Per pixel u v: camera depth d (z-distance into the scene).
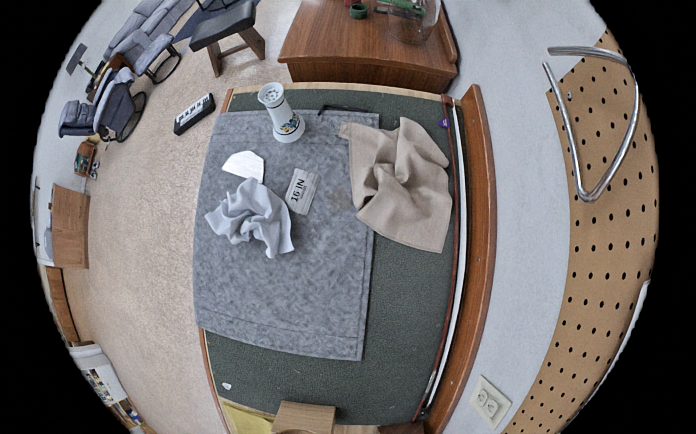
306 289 0.368
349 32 0.457
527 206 0.243
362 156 0.402
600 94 0.070
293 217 0.388
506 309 0.249
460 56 0.430
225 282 0.370
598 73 0.060
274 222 0.382
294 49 0.450
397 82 0.537
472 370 0.276
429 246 0.379
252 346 0.353
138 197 1.304
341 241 0.381
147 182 1.321
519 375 0.157
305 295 0.367
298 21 0.471
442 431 0.246
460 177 0.396
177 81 1.478
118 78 0.988
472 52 0.366
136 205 1.294
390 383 0.336
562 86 0.128
